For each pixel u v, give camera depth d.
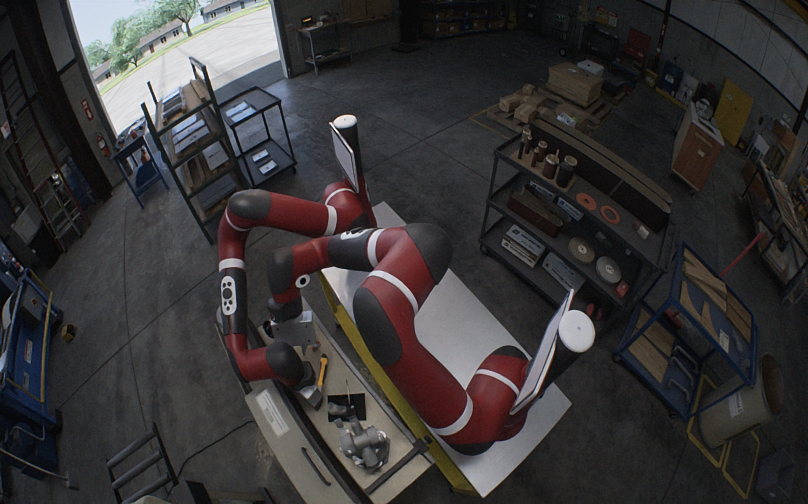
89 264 2.622
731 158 3.736
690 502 0.867
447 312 1.207
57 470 0.977
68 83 2.161
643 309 1.788
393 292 0.472
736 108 3.654
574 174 1.613
